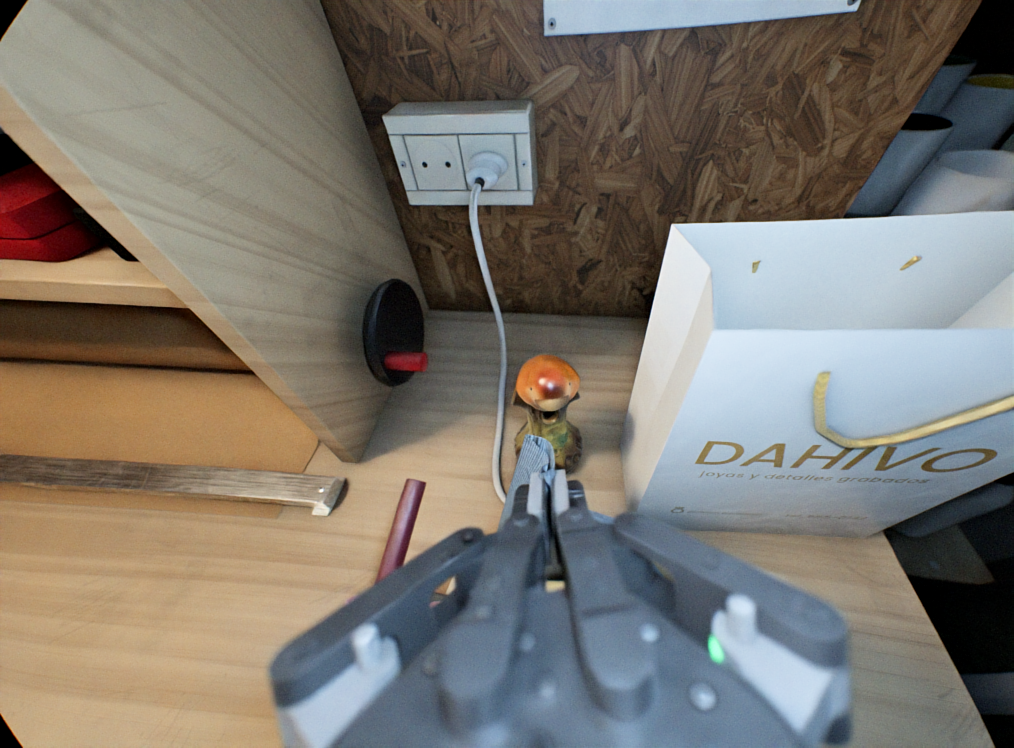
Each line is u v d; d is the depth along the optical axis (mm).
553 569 197
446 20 281
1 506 344
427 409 390
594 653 66
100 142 160
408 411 390
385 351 328
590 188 360
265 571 294
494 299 356
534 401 236
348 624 89
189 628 273
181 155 188
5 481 343
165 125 182
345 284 317
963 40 1560
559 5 264
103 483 335
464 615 89
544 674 72
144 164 174
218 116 206
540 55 289
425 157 316
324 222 287
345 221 312
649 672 63
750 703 64
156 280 246
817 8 255
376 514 319
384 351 326
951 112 556
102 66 160
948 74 601
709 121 309
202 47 198
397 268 404
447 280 464
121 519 329
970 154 401
